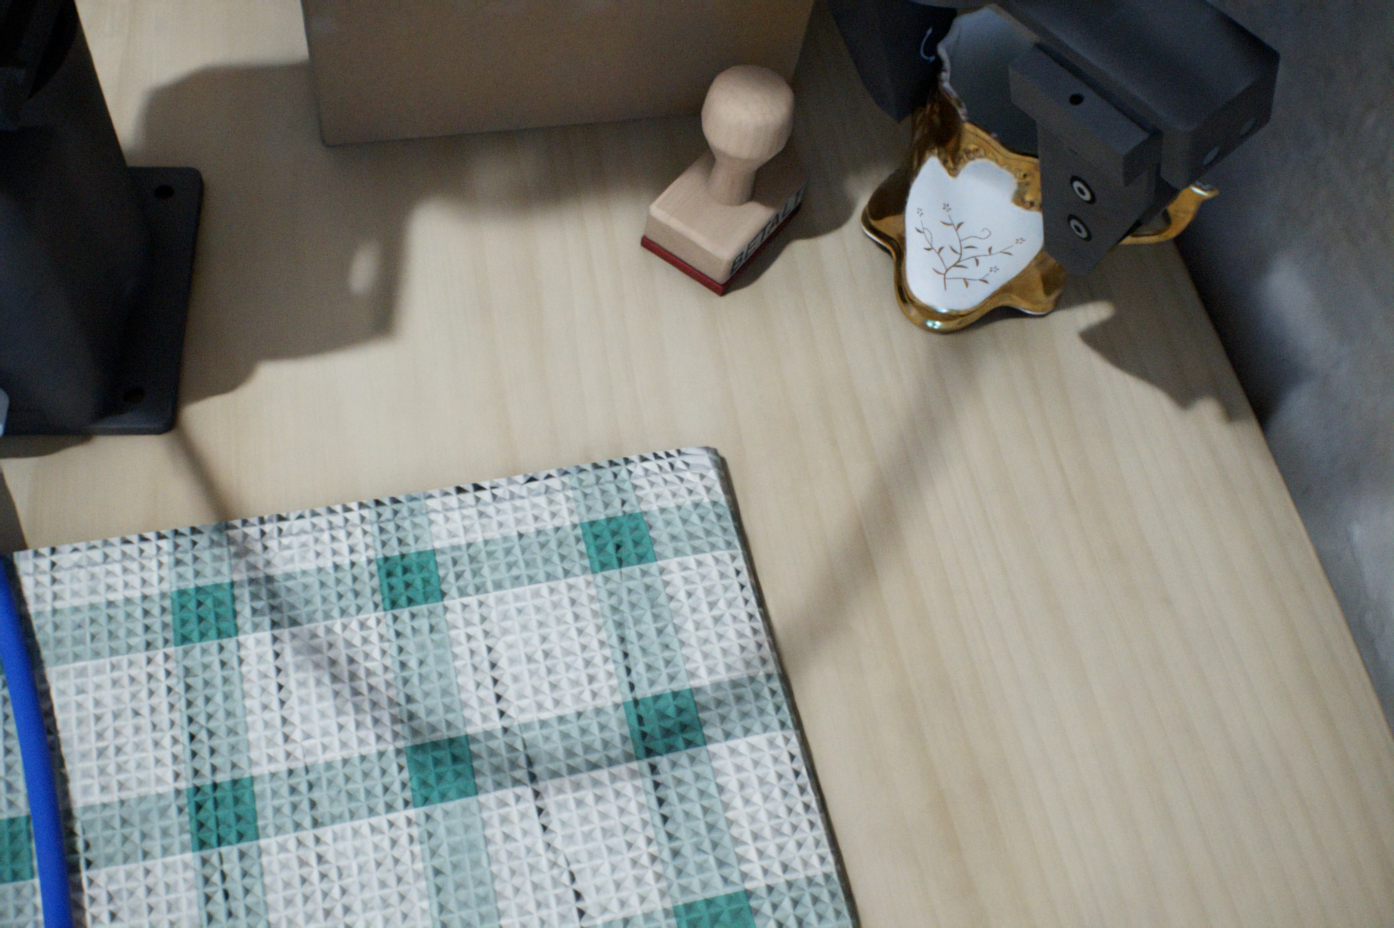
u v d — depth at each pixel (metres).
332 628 0.322
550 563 0.338
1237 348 0.433
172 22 0.423
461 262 0.390
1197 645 0.360
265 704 0.310
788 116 0.361
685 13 0.394
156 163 0.393
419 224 0.395
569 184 0.411
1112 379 0.402
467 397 0.368
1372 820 0.341
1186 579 0.370
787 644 0.343
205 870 0.290
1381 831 0.340
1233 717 0.351
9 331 0.305
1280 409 0.415
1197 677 0.355
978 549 0.366
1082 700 0.347
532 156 0.415
